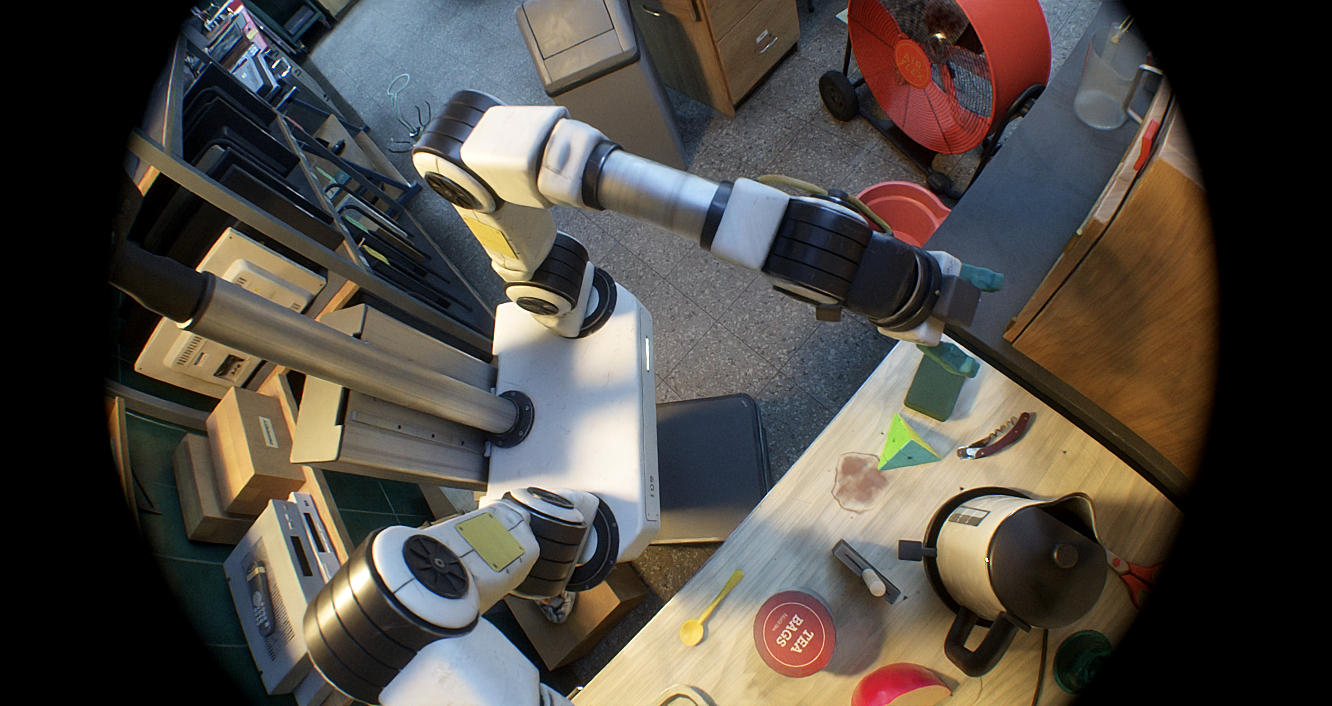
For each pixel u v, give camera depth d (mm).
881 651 603
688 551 1544
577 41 1564
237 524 905
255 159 1354
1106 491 575
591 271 785
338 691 761
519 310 827
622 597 1356
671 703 658
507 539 423
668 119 1881
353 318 576
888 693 543
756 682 638
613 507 646
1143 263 392
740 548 714
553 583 516
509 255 562
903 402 713
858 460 705
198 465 915
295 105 2942
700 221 345
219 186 868
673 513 1363
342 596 258
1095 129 753
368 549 274
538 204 403
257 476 871
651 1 1771
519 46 2971
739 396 1426
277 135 1744
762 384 1667
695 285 1900
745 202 329
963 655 448
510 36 3058
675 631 699
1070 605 389
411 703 251
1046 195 747
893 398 720
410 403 560
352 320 575
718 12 1704
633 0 1853
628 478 654
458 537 363
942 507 626
